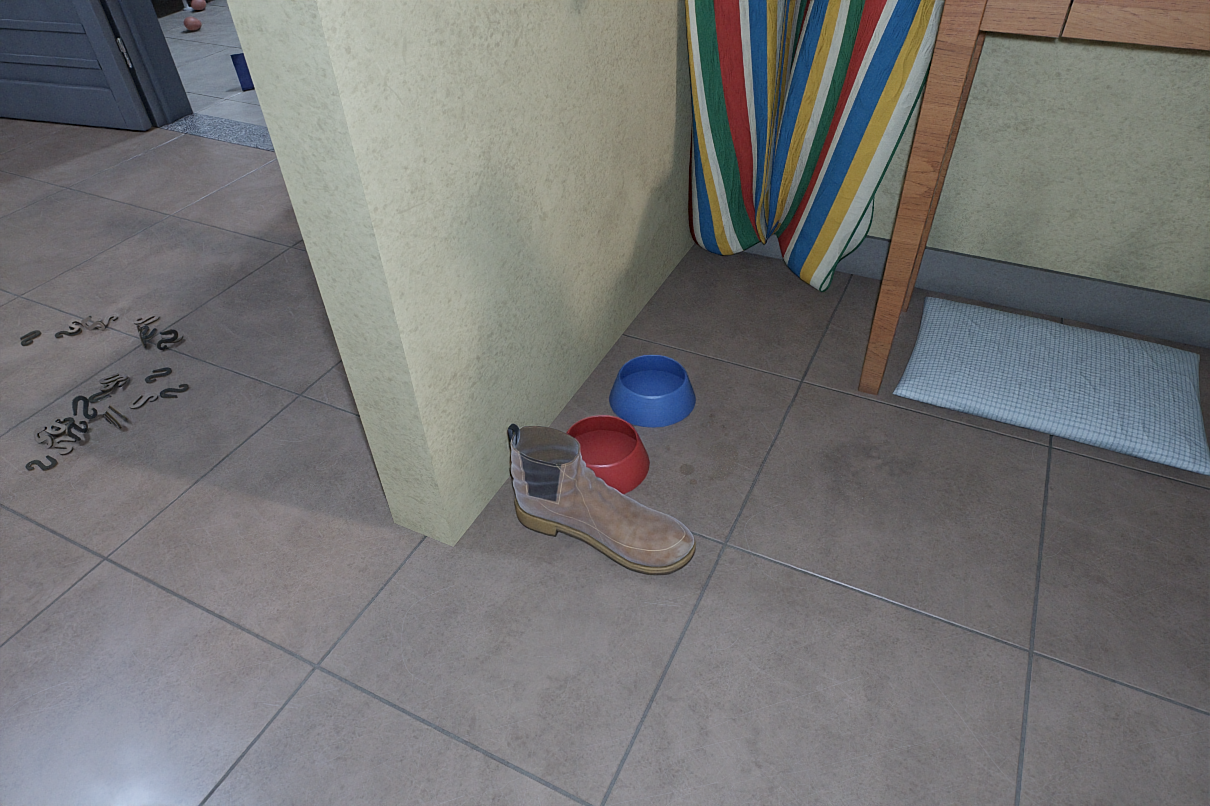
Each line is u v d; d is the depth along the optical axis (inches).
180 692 42.32
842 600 45.40
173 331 66.67
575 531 48.51
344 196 34.13
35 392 62.63
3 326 70.02
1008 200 62.53
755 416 57.70
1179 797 36.61
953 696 40.73
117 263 77.99
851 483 52.34
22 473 55.61
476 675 42.52
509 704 41.18
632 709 40.76
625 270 62.82
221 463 55.74
